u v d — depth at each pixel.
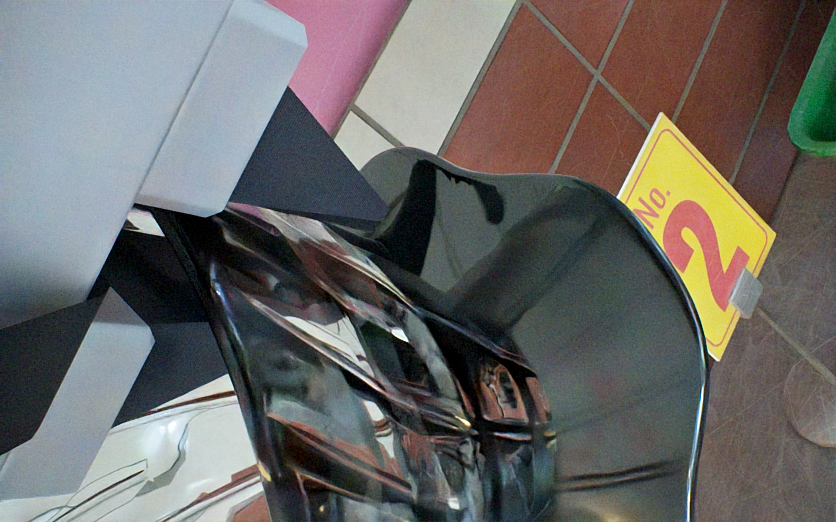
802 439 0.451
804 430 0.448
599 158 0.505
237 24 0.081
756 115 0.585
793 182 0.539
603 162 0.506
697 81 0.551
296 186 0.105
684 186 0.378
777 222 0.531
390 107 0.426
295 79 0.266
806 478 0.440
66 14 0.061
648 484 0.150
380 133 0.423
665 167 0.372
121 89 0.066
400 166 0.186
